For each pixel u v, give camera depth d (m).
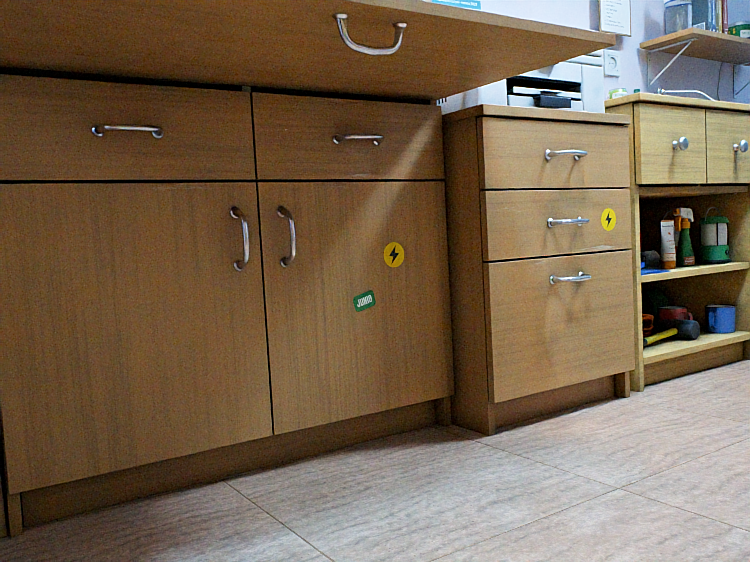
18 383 1.065
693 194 2.052
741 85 2.789
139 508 1.175
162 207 1.179
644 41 2.437
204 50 1.026
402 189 1.455
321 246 1.352
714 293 2.176
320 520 1.084
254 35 0.965
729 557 0.897
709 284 2.187
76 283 1.107
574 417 1.583
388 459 1.360
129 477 1.210
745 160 1.986
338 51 1.072
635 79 2.416
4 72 1.088
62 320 1.097
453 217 1.514
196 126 1.207
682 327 1.997
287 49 1.045
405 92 1.413
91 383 1.124
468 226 1.475
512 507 1.094
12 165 1.052
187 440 1.215
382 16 0.911
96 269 1.123
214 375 1.239
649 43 2.366
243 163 1.258
